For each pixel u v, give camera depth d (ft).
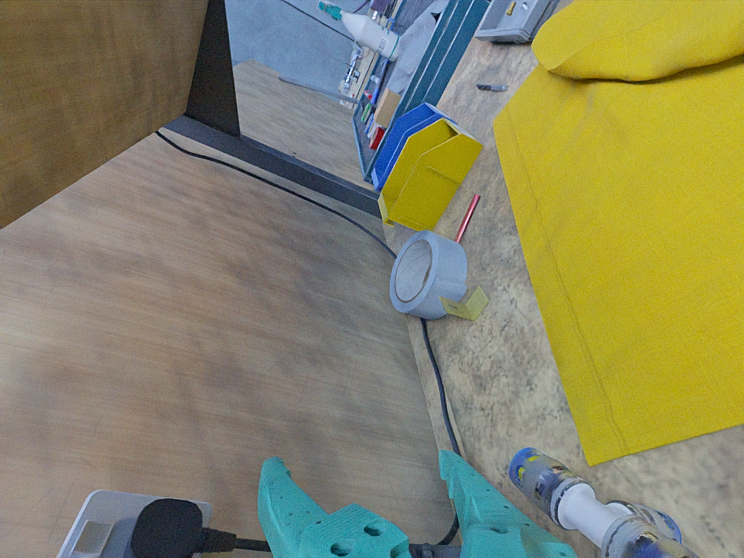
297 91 5.977
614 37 1.064
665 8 1.001
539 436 0.977
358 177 3.865
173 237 1.769
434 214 1.927
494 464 1.085
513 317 1.208
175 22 1.685
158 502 0.765
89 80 1.184
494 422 1.137
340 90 11.086
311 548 0.311
